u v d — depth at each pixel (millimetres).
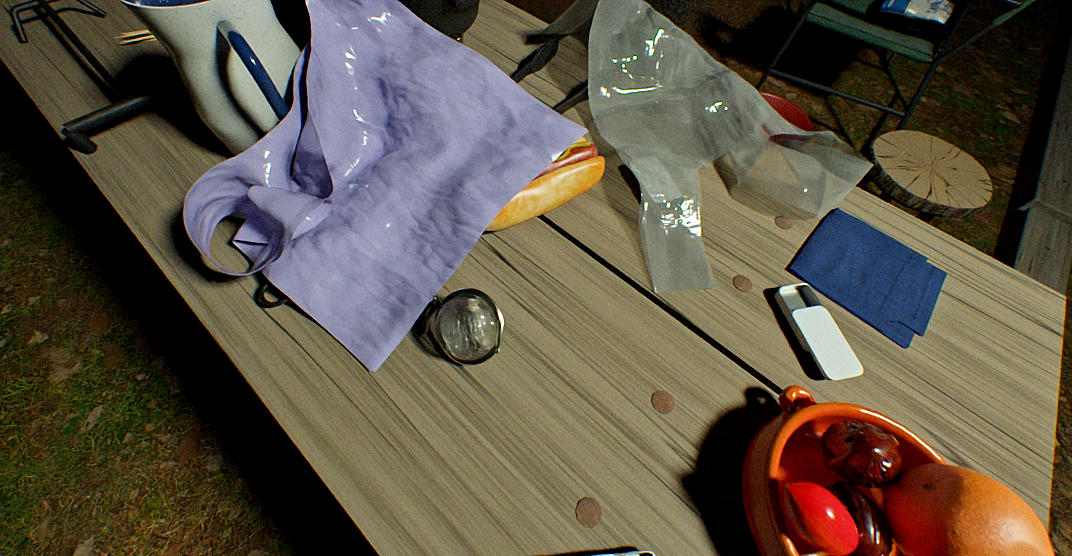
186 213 295
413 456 276
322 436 280
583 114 472
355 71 399
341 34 390
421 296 316
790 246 386
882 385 318
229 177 312
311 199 312
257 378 298
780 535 226
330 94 374
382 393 297
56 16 469
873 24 1383
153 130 425
